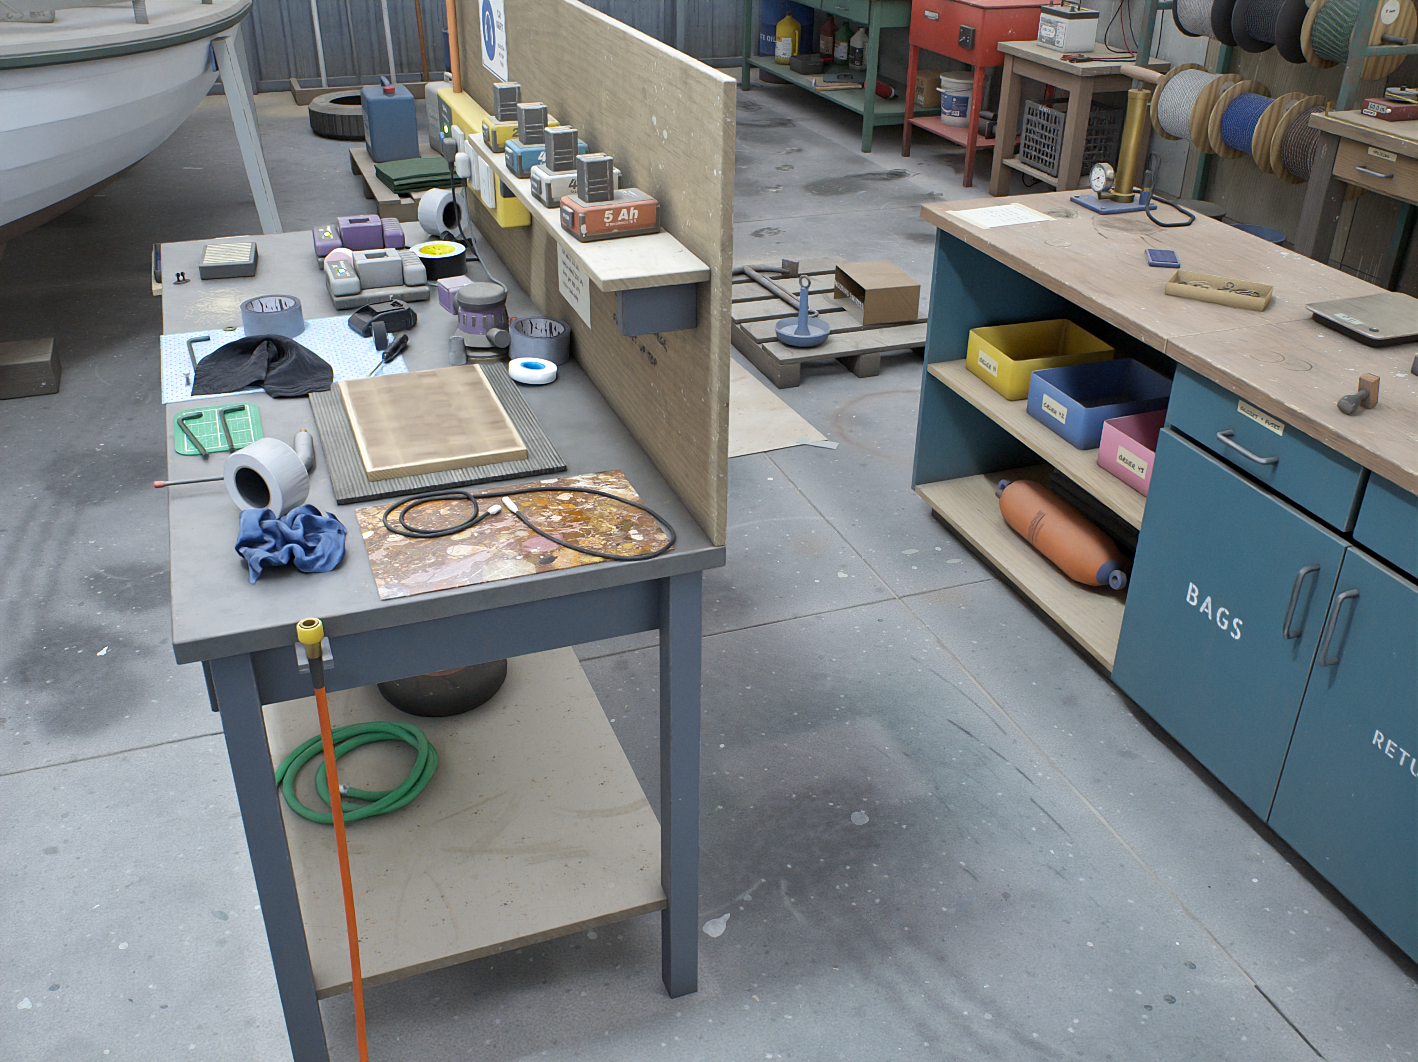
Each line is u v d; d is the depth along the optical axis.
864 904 2.448
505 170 2.046
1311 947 2.372
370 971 2.003
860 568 3.516
